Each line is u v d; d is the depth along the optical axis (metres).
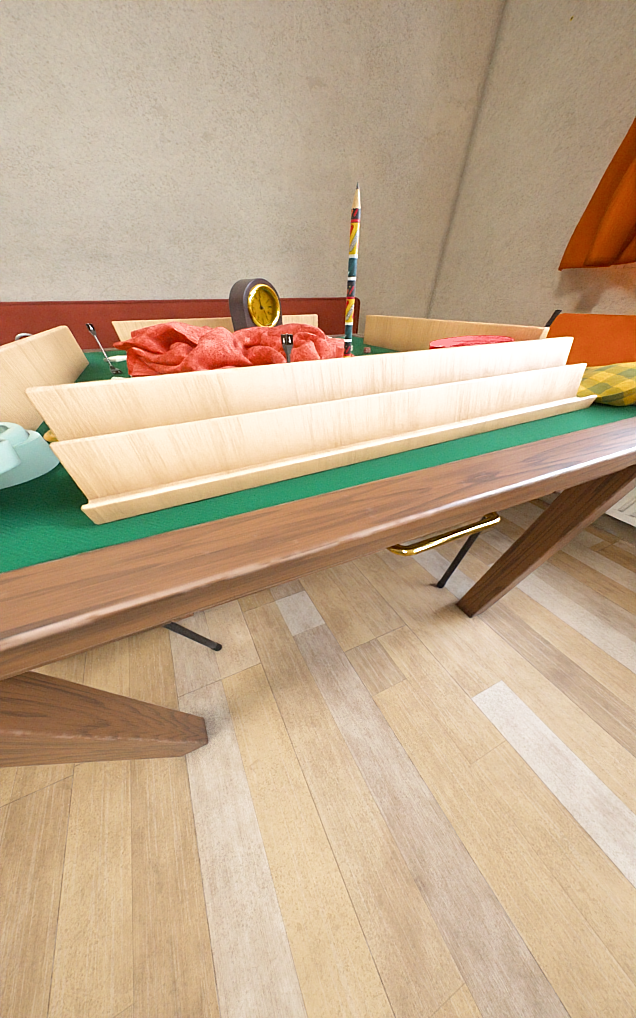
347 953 0.393
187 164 0.806
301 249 1.039
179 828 0.488
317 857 0.461
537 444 0.219
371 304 1.273
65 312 0.879
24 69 0.629
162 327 0.375
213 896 0.432
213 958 0.391
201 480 0.160
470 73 0.892
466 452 0.215
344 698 0.643
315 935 0.405
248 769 0.548
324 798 0.515
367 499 0.162
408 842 0.473
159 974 0.383
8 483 0.180
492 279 1.109
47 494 0.174
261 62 0.737
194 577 0.118
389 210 1.058
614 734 0.585
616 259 0.771
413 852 0.464
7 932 0.409
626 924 0.409
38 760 0.266
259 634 0.767
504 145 0.936
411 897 0.429
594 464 0.197
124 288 0.933
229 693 0.653
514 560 0.597
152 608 0.113
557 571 0.930
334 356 0.407
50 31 0.612
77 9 0.607
